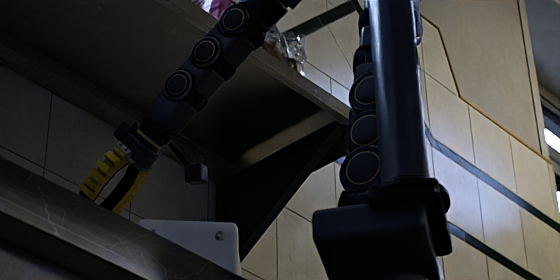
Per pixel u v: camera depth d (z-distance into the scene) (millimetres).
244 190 2590
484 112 3713
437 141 3414
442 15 3761
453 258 3231
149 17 2248
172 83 1709
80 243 1239
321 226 1351
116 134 1742
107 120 2444
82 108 2412
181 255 1341
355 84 1554
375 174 1457
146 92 2423
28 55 2293
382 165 1383
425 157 1383
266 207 2520
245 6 1711
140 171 1734
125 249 1282
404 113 1401
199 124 2509
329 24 3237
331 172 2971
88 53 2326
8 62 2297
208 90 1722
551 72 4799
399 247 1358
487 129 3666
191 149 2534
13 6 2219
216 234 1671
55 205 1234
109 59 2341
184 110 1714
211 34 1719
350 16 3332
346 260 1379
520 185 3681
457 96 3609
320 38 3175
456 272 3215
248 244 2492
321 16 3221
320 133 2485
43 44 2303
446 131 3475
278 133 2537
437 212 1356
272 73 2332
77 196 1261
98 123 2437
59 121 2359
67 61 2343
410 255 1372
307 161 2493
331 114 2437
